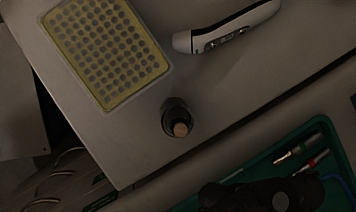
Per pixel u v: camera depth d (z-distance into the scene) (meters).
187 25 0.414
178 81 0.429
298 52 0.439
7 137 0.990
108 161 0.442
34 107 0.981
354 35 0.443
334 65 0.533
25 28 0.389
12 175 1.325
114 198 0.539
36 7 0.385
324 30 0.436
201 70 0.429
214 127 0.449
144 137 0.440
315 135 0.448
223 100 0.441
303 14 0.428
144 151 0.444
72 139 1.322
